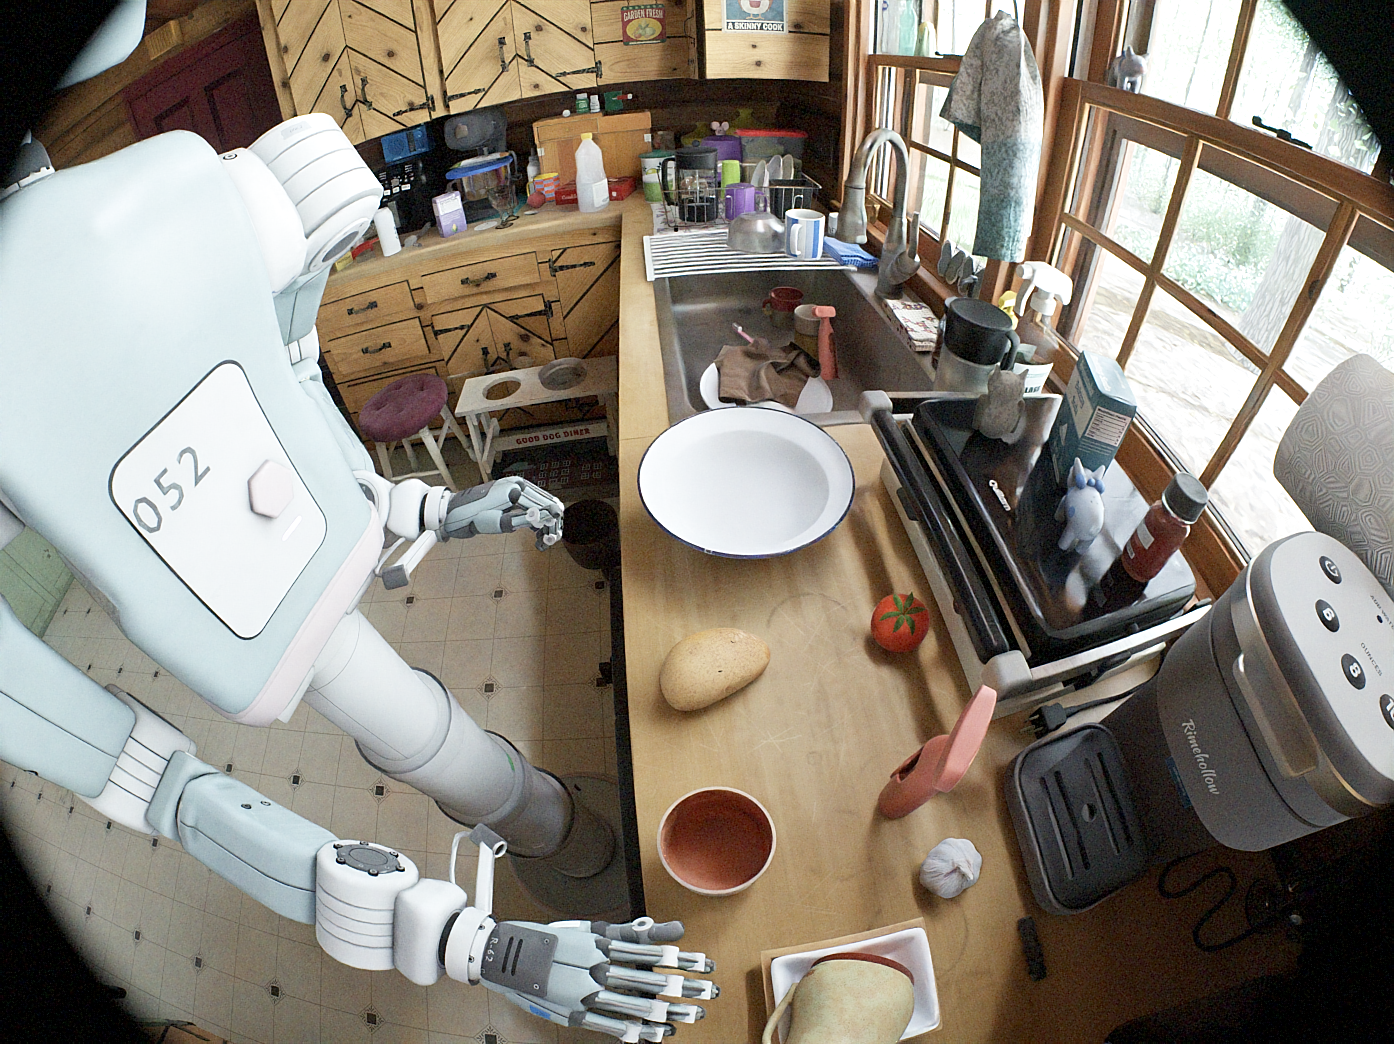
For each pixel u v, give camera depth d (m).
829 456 0.602
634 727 0.454
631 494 0.653
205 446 0.173
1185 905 0.257
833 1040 0.188
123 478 0.130
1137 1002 0.211
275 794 1.111
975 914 0.309
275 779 1.144
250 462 0.203
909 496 0.488
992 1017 0.241
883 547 0.583
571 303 1.720
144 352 0.122
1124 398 0.374
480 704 1.386
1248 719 0.142
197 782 0.190
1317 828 0.102
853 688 0.470
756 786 0.412
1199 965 0.212
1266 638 0.139
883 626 0.475
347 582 0.287
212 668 0.187
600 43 1.273
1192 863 0.282
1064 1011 0.227
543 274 1.648
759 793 0.407
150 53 0.877
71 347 0.092
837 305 1.196
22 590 1.246
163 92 1.041
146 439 0.137
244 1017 0.615
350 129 1.272
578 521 1.750
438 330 1.697
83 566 0.117
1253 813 0.130
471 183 1.525
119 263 0.101
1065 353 0.674
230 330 0.169
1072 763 0.357
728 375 1.088
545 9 1.134
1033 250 0.681
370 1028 0.696
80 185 0.081
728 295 1.394
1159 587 0.368
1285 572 0.148
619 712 0.507
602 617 1.590
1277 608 0.138
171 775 0.184
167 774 0.184
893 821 0.379
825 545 0.589
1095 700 0.417
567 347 1.867
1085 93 0.445
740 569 0.571
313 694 0.303
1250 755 0.137
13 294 0.067
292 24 0.917
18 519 0.093
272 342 0.201
